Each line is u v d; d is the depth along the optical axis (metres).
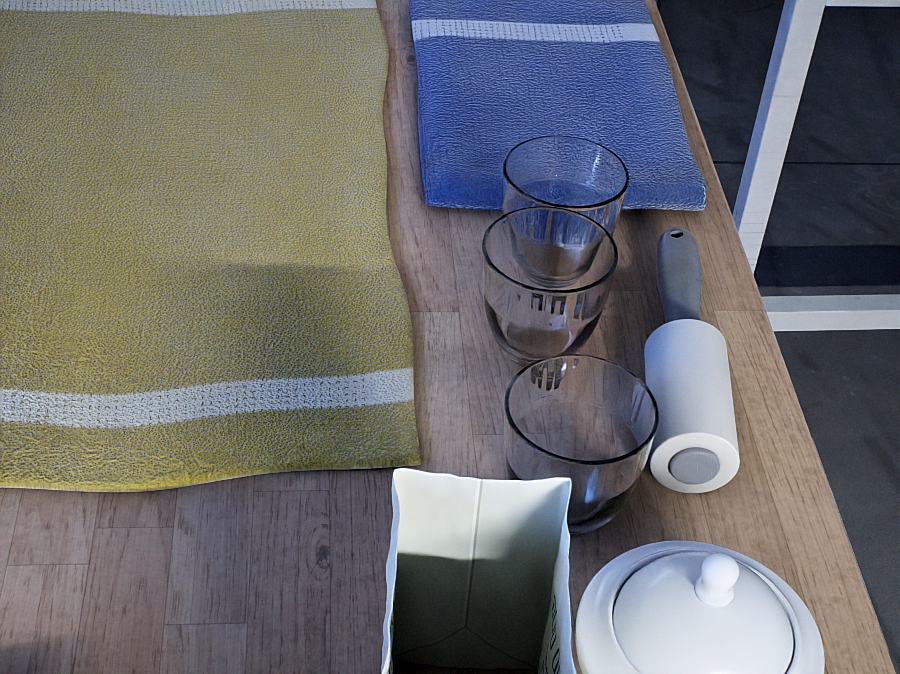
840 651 0.754
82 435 0.831
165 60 1.146
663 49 1.217
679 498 0.829
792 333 2.263
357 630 0.744
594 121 1.089
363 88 1.131
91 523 0.787
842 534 0.816
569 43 1.176
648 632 0.646
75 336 0.894
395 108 1.121
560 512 0.647
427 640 0.710
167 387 0.865
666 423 0.813
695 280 0.926
